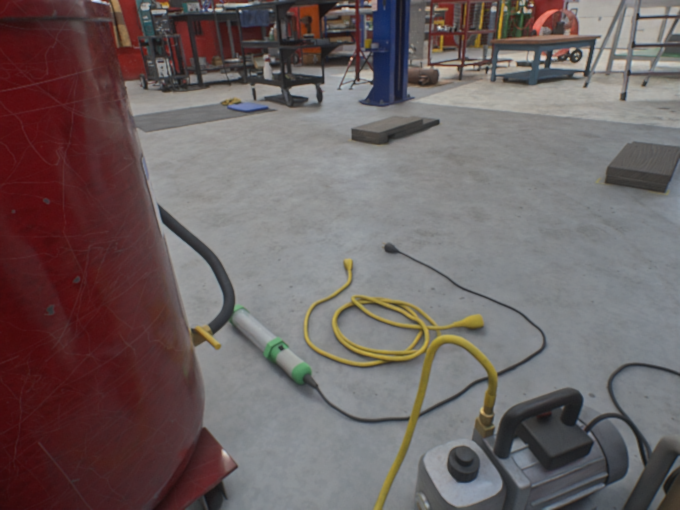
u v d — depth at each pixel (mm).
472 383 876
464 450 547
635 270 1242
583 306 1100
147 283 468
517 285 1198
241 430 804
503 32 10198
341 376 917
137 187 452
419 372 918
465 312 1098
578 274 1235
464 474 537
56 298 366
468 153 2384
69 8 337
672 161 1882
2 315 337
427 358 581
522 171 2072
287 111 3788
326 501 677
